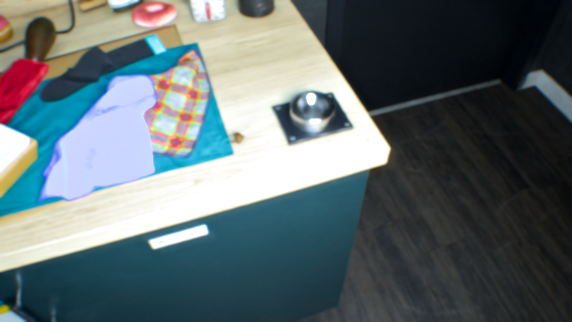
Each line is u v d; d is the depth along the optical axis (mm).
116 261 667
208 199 594
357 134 672
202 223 669
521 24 1756
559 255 1389
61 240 549
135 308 808
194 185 608
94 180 598
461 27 1649
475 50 1782
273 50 816
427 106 1881
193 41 840
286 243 810
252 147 655
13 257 539
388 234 1462
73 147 651
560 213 1503
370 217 1508
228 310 960
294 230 783
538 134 1773
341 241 886
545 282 1325
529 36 1759
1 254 529
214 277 816
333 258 936
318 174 639
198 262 754
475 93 1944
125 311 804
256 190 615
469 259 1392
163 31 866
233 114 702
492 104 1896
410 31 1575
